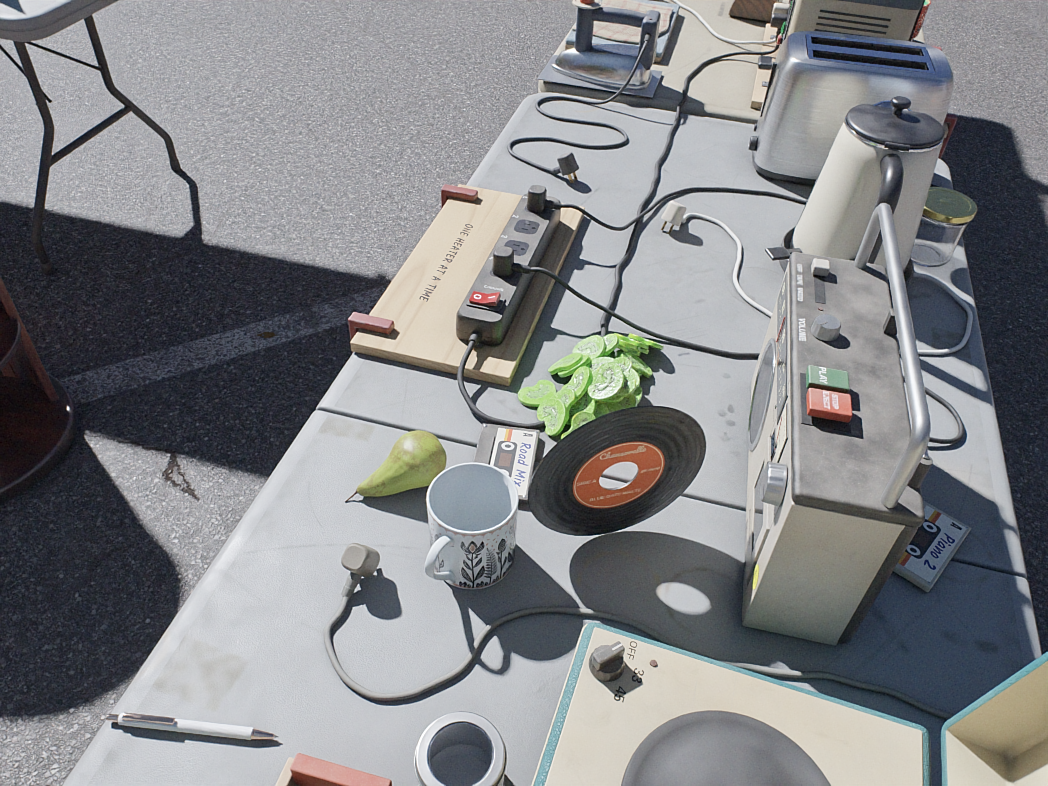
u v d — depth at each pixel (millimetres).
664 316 1087
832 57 1274
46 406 1893
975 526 854
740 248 1200
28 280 2290
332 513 831
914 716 703
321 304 2268
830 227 1088
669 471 785
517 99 3256
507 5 4009
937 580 804
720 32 1833
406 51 3552
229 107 3101
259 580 772
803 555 670
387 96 3226
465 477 782
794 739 588
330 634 732
